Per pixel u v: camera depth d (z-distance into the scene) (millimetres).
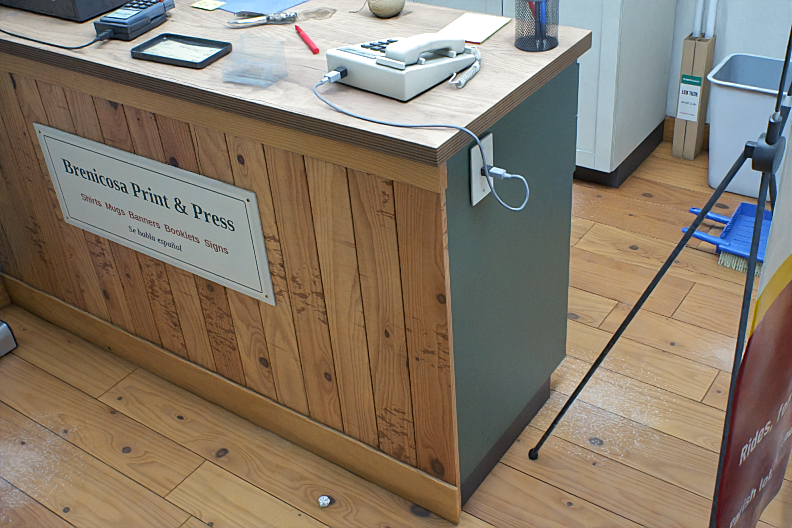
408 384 1832
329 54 1644
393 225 1622
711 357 2347
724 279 2618
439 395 1790
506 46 1757
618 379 2306
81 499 2109
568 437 2154
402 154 1480
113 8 2119
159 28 1998
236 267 1973
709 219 2882
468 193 1602
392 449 1984
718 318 2475
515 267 1856
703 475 2028
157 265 2180
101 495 2115
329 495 2063
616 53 2758
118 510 2073
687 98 3094
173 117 1831
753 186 2941
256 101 1632
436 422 1841
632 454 2095
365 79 1611
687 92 3084
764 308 1263
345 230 1706
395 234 1631
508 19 1865
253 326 2065
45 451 2249
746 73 2981
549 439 2153
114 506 2084
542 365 2139
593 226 2900
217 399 2321
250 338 2098
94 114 2010
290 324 1972
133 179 2038
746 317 1469
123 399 2387
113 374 2474
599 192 3070
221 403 2319
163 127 1882
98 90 1940
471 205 1624
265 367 2124
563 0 2781
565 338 2217
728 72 2970
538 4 1670
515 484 2048
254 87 1685
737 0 2949
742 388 1330
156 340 2377
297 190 1730
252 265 1933
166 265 2155
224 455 2191
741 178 2950
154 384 2427
